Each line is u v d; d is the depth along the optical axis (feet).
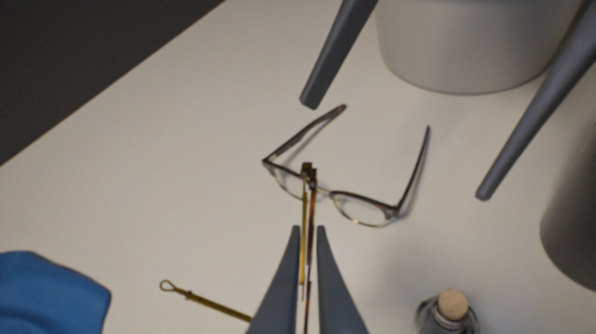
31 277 1.218
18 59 1.628
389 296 1.059
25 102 1.704
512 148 0.423
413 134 1.433
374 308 1.045
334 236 1.208
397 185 1.295
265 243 1.233
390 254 1.139
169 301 1.157
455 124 1.431
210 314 1.110
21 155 1.737
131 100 1.879
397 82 1.642
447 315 0.705
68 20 1.733
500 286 1.029
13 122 1.692
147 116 1.774
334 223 1.239
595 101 1.393
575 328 0.938
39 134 1.796
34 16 1.623
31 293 1.199
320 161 1.422
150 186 1.481
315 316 1.057
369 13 0.603
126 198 1.460
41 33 1.664
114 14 1.892
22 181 1.621
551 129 1.343
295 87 1.735
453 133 1.404
